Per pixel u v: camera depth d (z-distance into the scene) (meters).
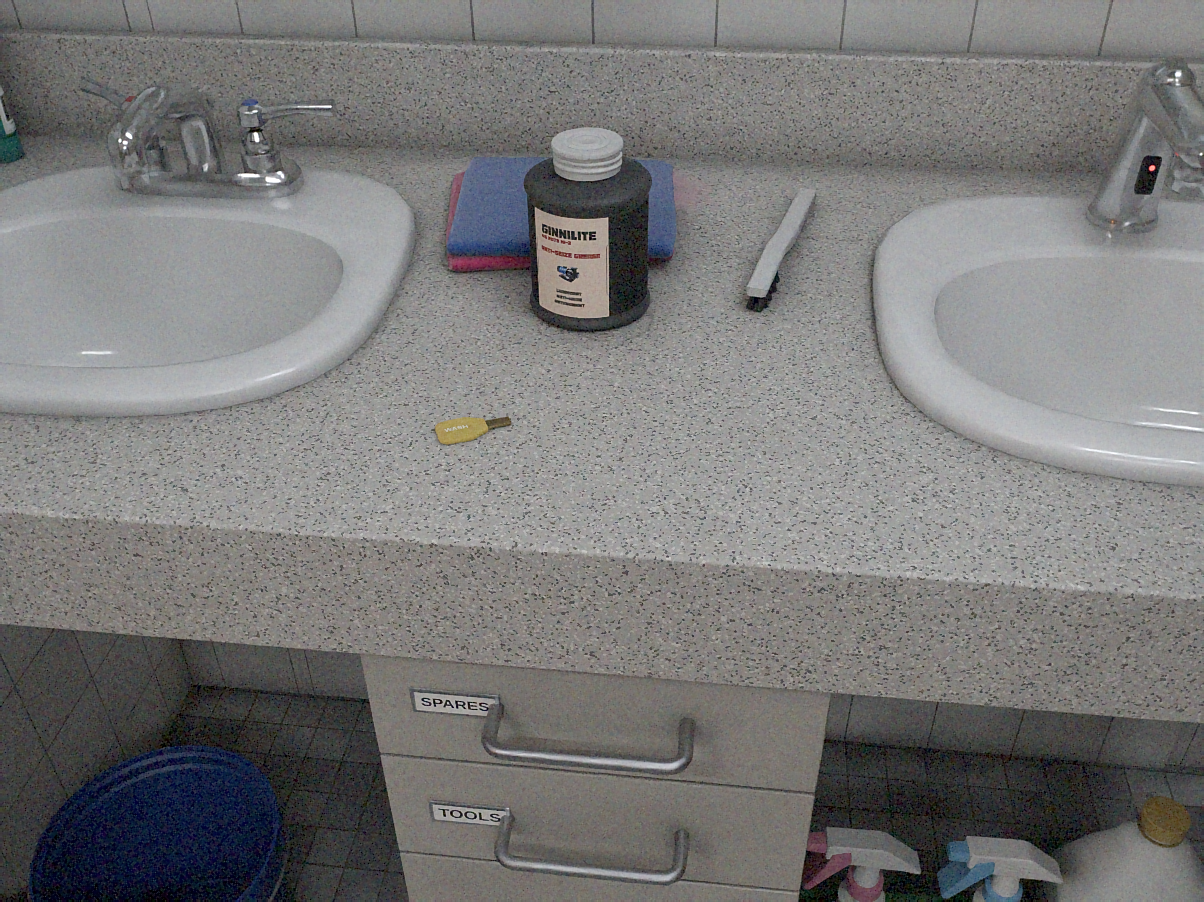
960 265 0.868
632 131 1.065
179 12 1.069
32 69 1.100
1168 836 1.113
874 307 0.839
